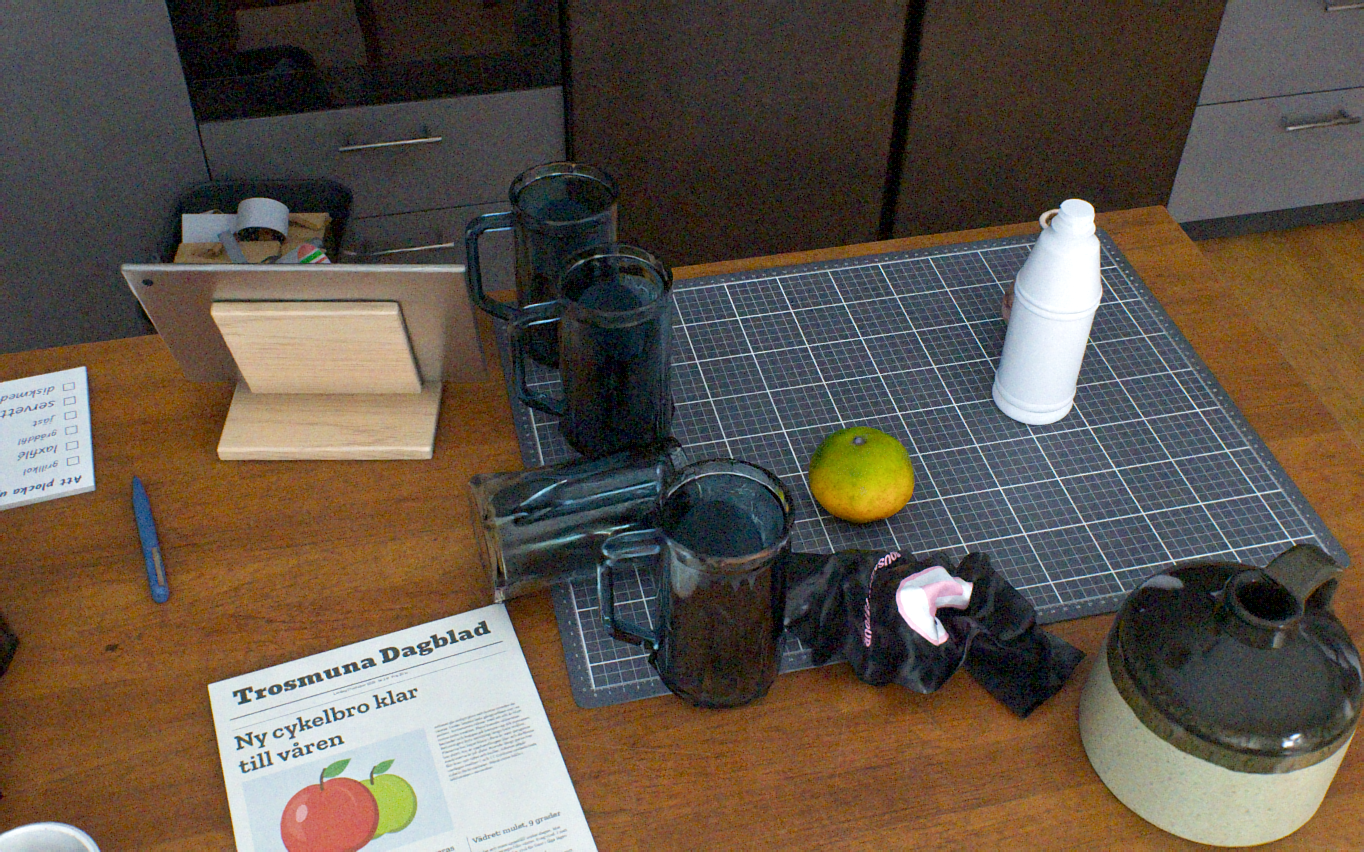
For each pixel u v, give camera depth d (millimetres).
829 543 1106
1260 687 869
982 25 2537
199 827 920
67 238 2428
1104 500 1146
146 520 1096
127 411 1199
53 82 2241
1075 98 2693
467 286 1079
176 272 1054
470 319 1121
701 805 940
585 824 922
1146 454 1185
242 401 1191
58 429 1173
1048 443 1192
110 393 1215
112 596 1056
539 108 2474
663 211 2642
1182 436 1202
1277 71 2829
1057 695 1010
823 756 969
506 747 963
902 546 1105
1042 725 991
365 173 2479
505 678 1004
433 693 994
